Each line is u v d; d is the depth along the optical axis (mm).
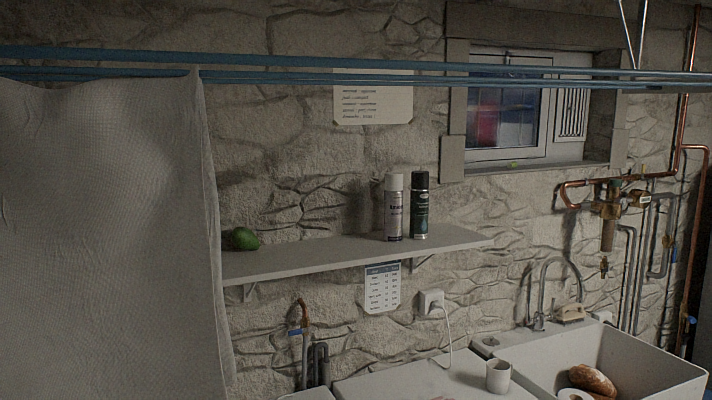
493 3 1760
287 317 1648
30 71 411
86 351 470
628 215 2306
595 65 2190
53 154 419
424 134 1741
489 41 1812
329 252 1485
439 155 1786
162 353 493
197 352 497
